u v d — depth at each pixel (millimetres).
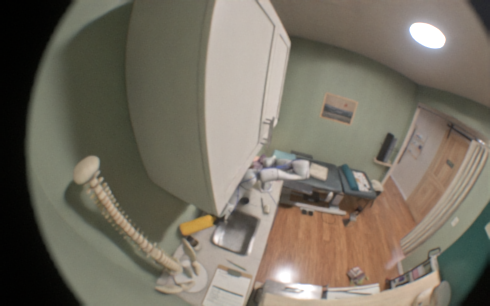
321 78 2132
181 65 188
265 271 1254
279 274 1234
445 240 494
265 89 563
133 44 177
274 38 465
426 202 1657
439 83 862
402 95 1791
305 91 2304
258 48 373
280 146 2908
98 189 126
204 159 272
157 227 455
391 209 2202
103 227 175
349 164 2715
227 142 358
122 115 260
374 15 567
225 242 910
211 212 368
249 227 1073
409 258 953
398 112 1957
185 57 180
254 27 295
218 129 281
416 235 1046
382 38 869
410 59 917
